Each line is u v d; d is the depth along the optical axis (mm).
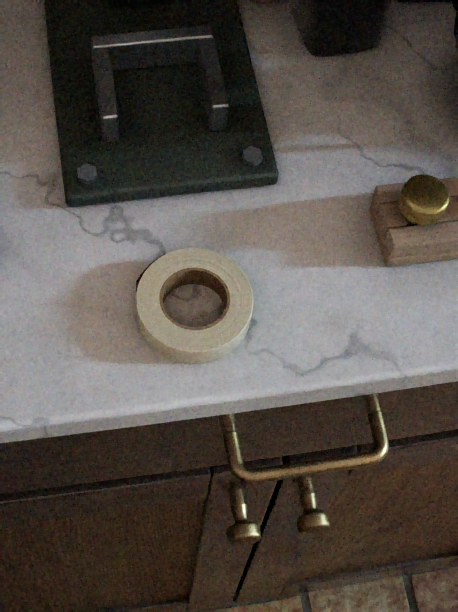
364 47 817
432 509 1135
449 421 847
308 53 819
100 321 701
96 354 690
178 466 828
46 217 735
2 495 847
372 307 719
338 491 999
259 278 724
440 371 704
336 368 697
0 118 771
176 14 810
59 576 1121
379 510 1094
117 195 734
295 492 950
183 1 817
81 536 991
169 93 774
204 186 743
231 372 690
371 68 816
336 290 723
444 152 784
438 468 992
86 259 722
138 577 1182
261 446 819
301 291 721
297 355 699
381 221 727
